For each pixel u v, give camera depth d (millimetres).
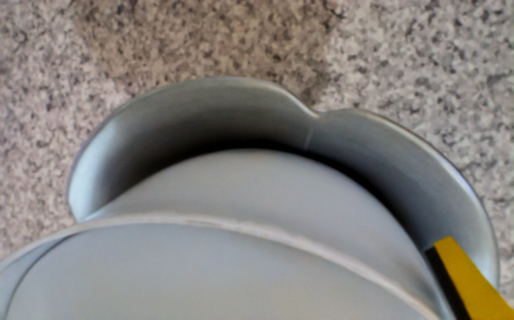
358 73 249
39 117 307
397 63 244
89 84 296
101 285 98
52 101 304
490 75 232
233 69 269
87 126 298
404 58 242
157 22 280
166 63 280
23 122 311
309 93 257
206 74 273
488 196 235
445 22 236
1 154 318
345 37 250
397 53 243
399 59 243
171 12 277
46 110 306
